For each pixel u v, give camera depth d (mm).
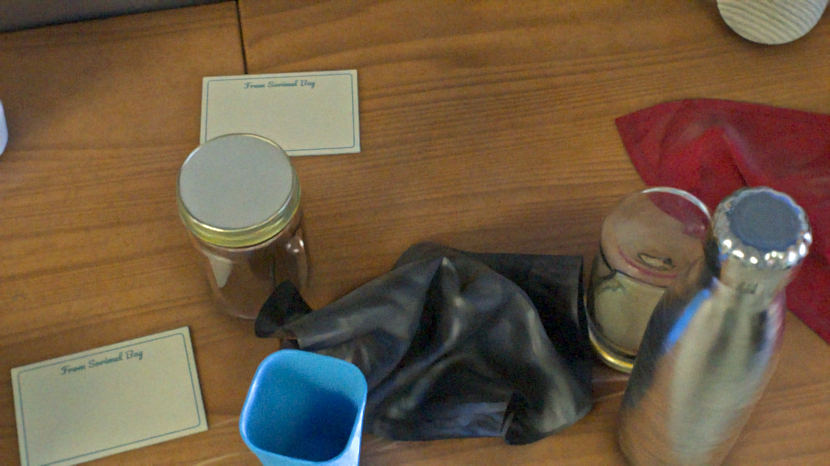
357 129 893
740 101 909
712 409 642
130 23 948
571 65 927
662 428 682
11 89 915
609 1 961
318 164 879
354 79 917
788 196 557
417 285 727
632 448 732
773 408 781
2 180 872
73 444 765
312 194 866
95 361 795
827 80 920
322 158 882
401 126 897
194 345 804
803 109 906
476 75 922
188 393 784
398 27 947
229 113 900
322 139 888
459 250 838
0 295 823
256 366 796
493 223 853
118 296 823
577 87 916
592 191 867
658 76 922
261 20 950
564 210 859
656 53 933
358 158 882
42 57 931
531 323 757
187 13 954
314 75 919
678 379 632
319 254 840
